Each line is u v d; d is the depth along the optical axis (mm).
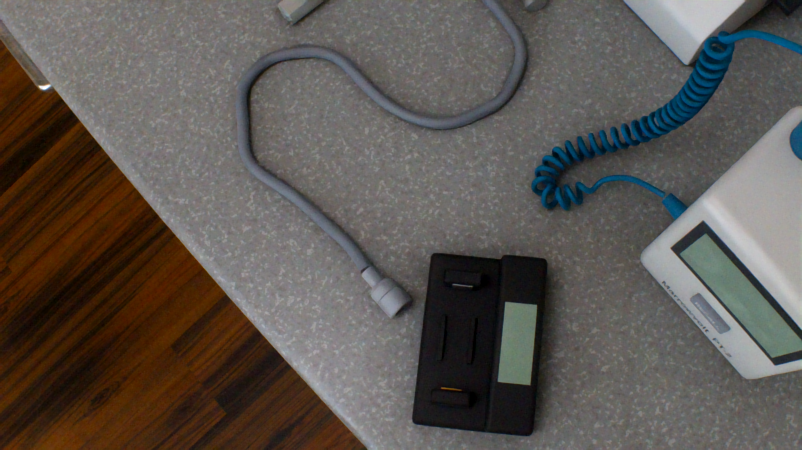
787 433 371
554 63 438
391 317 390
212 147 434
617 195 413
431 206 417
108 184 1404
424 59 442
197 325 1318
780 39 259
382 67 442
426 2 454
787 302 284
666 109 362
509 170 420
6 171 1426
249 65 448
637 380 384
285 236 417
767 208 290
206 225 421
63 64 457
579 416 381
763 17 440
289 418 1264
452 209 416
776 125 303
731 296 323
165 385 1290
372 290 394
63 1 471
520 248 408
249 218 421
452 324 384
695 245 322
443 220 414
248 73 439
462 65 440
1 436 1276
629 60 436
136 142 438
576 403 383
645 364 386
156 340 1314
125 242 1369
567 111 429
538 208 413
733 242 293
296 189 424
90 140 1433
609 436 377
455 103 433
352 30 451
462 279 376
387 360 395
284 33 453
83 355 1312
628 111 427
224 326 1315
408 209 417
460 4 452
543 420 381
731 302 327
